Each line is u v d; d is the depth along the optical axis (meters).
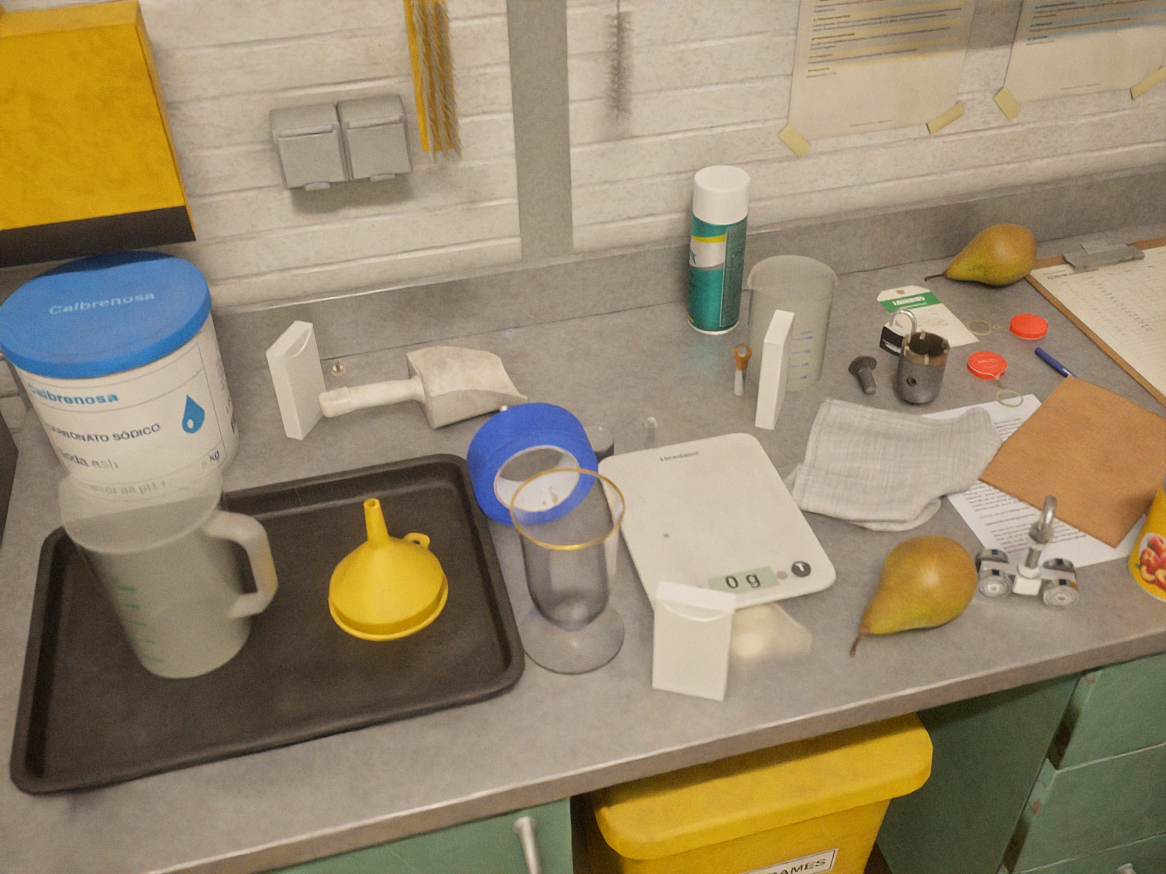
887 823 1.595
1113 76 1.355
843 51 1.242
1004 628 0.978
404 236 1.246
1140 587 1.011
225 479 1.143
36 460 1.170
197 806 0.859
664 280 1.352
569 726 0.909
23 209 1.019
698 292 1.293
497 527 1.084
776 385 1.150
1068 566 0.993
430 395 1.154
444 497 1.111
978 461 1.110
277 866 0.851
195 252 1.194
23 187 1.006
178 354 1.034
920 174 1.374
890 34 1.244
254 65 1.090
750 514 1.065
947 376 1.253
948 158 1.370
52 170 1.003
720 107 1.247
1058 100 1.358
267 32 1.074
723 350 1.298
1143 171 1.443
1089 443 1.155
